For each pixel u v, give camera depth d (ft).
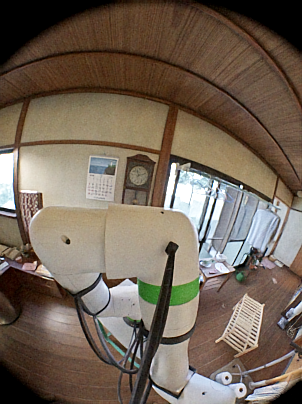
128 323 1.261
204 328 3.008
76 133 2.584
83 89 1.968
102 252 0.375
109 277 0.398
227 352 1.873
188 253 0.493
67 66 0.932
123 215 0.434
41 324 1.611
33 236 0.265
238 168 4.359
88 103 2.301
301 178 3.764
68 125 2.394
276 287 4.729
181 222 0.537
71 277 0.382
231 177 4.352
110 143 2.975
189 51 0.870
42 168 2.578
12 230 2.694
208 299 4.529
